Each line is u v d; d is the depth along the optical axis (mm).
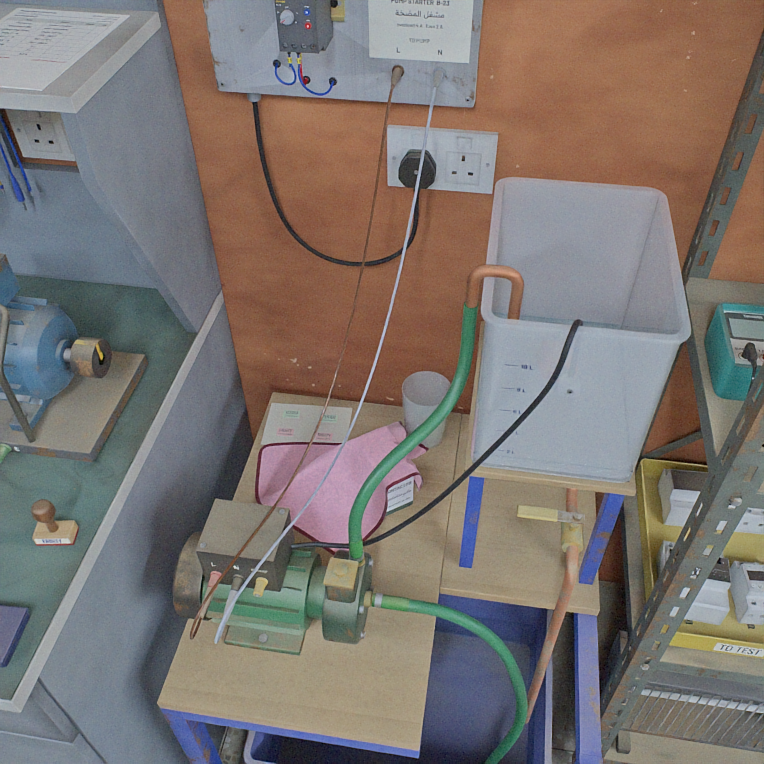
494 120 978
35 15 914
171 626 1196
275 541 941
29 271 1272
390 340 1282
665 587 986
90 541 907
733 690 1266
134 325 1185
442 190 1062
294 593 992
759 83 884
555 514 957
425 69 910
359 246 1154
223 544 939
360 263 1143
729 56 878
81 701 924
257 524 959
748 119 915
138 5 923
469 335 900
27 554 895
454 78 912
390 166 1038
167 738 1234
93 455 980
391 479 1142
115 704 1022
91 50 841
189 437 1183
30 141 1103
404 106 984
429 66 907
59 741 926
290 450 1313
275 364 1370
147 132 931
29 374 938
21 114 1073
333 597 960
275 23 900
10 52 836
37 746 952
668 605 1000
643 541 1238
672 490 1246
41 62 816
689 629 1148
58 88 773
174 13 945
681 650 1129
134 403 1067
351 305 1241
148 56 912
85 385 1056
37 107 774
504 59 921
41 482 970
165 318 1196
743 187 988
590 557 1078
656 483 1342
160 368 1116
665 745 1434
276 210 1100
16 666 799
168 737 1238
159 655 1160
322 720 992
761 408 727
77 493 957
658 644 1136
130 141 891
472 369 1300
